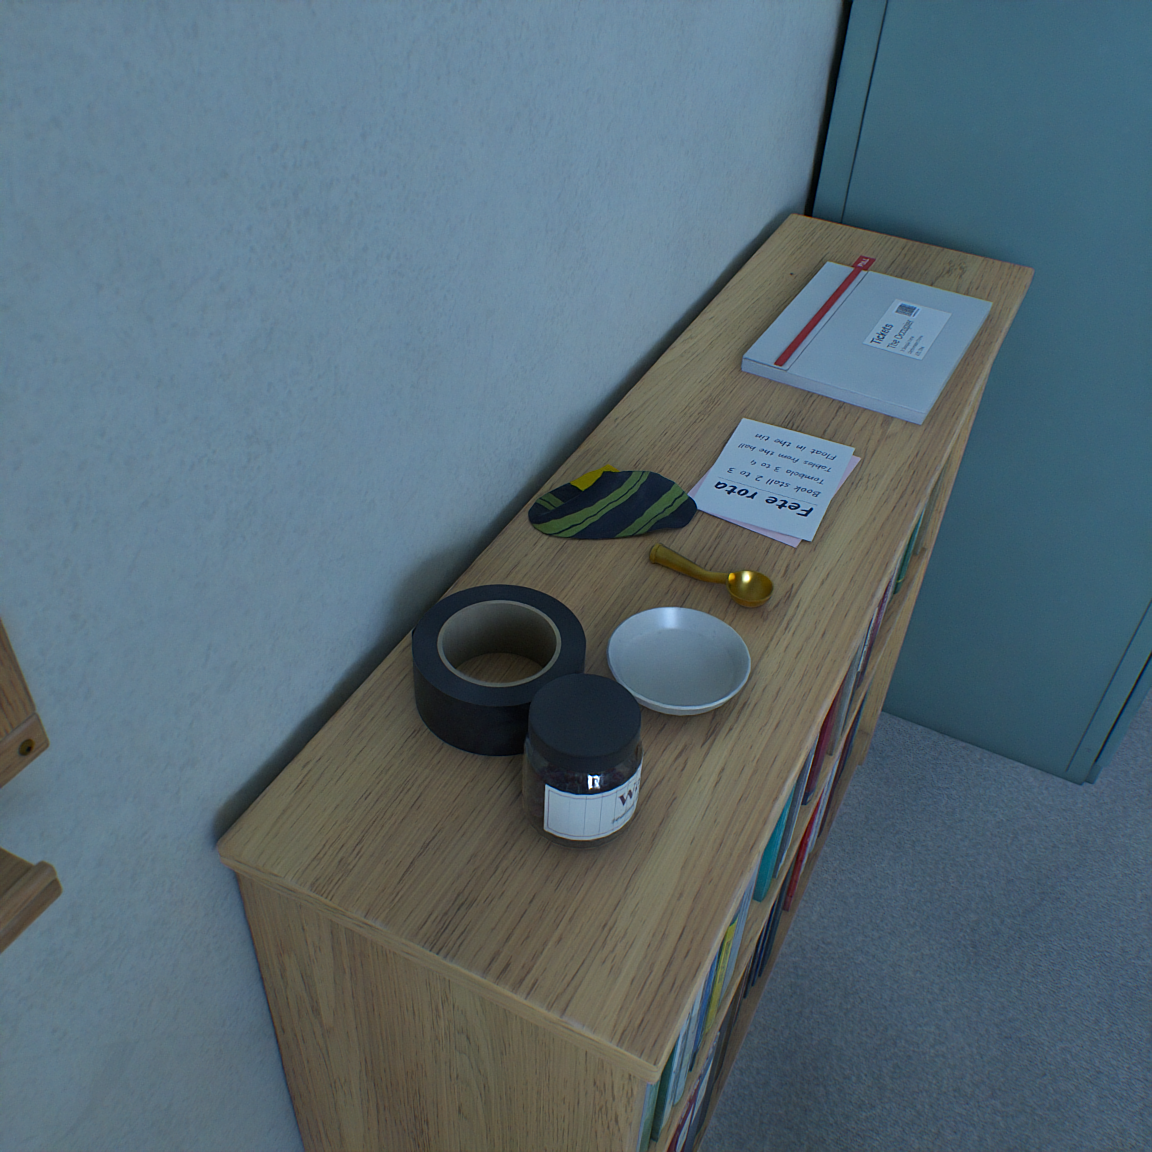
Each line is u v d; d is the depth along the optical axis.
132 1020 0.718
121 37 0.470
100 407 0.523
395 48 0.632
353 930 0.674
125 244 0.506
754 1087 1.472
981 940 1.644
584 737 0.654
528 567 0.895
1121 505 1.556
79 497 0.530
